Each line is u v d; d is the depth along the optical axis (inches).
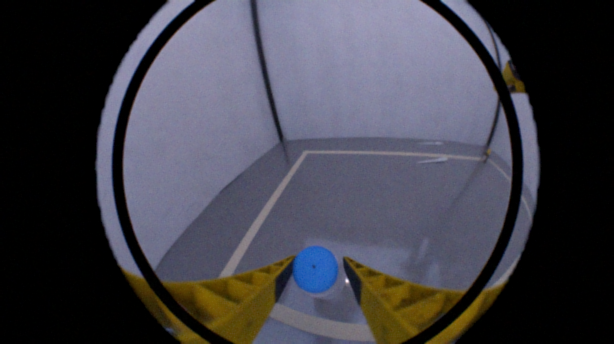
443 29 6.09
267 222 8.96
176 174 7.69
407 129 19.06
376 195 9.89
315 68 17.36
